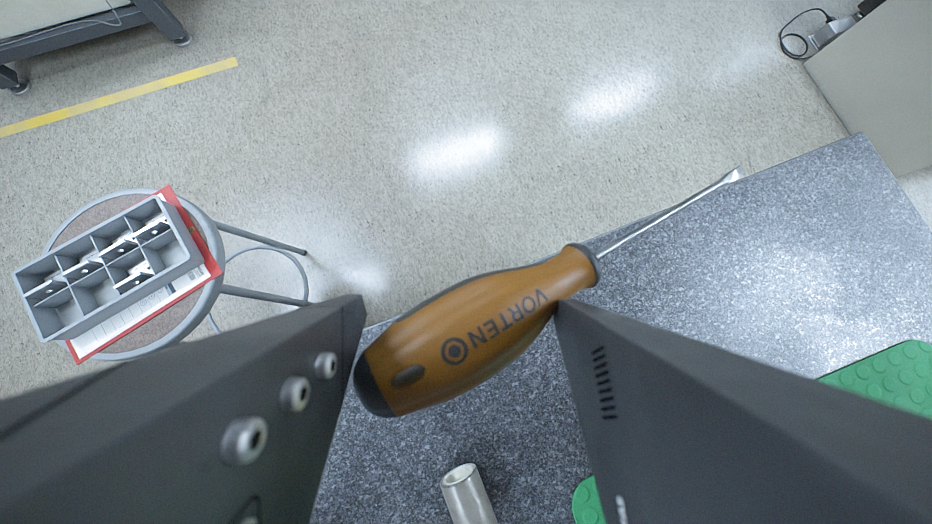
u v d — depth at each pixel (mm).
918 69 1252
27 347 1232
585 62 1537
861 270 361
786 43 1587
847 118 1487
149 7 1316
